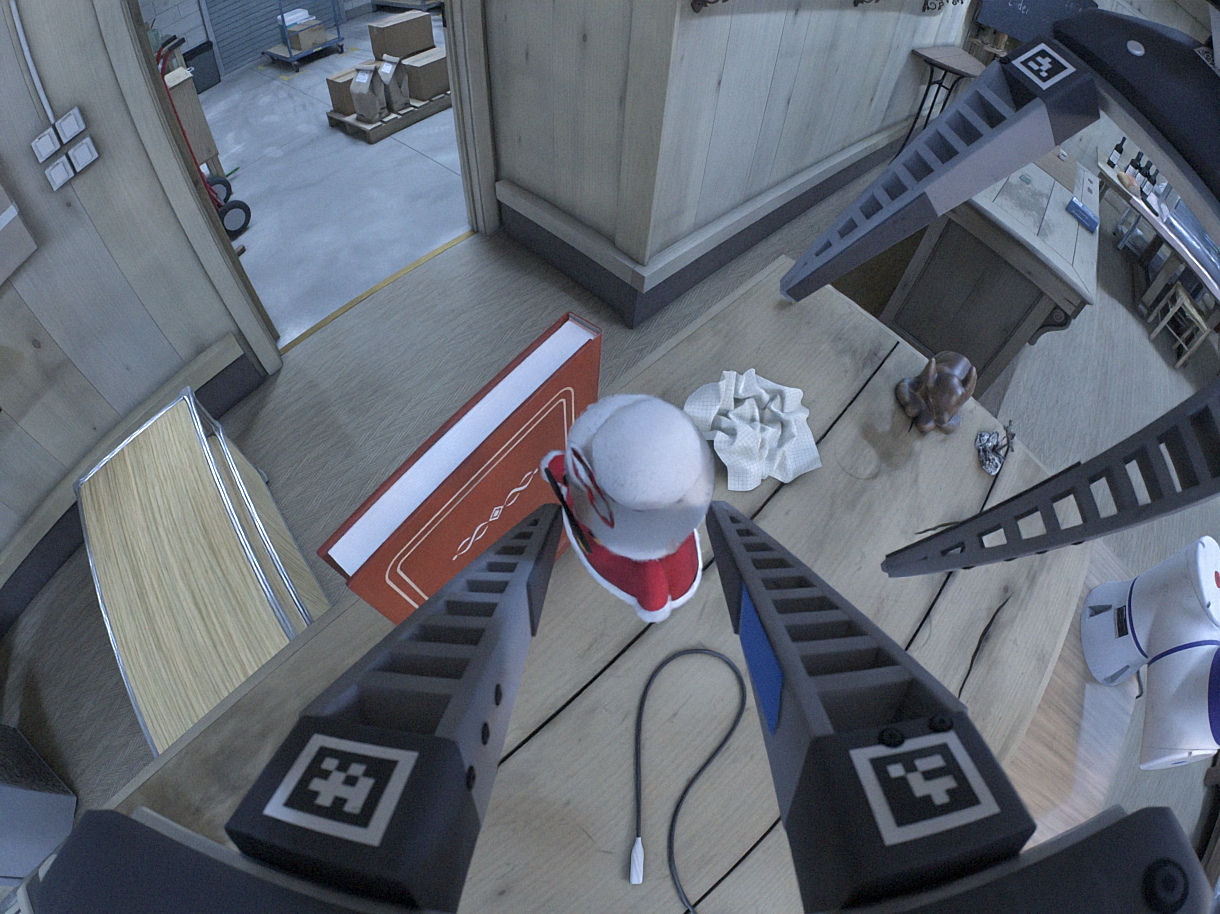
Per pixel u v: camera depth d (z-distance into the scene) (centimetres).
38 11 38.2
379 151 266.3
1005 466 65.9
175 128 105.5
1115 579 69.6
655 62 115.1
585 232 183.1
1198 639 37.9
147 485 103.9
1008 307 143.4
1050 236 125.6
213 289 143.3
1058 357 208.5
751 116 157.8
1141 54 5.3
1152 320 245.2
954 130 11.3
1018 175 147.2
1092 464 7.8
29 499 116.3
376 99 254.6
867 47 174.8
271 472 163.6
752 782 46.6
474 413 31.5
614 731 49.3
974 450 67.1
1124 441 7.2
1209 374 227.5
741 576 10.6
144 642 85.3
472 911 39.0
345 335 193.7
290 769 5.1
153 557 95.2
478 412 31.5
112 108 77.9
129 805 38.2
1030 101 9.2
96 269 103.6
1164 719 37.8
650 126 132.1
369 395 179.9
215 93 363.0
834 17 143.0
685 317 201.7
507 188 197.1
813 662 7.6
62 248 89.8
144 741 113.4
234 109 329.1
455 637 9.0
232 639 88.6
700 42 115.4
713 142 154.2
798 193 216.4
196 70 348.1
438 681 7.2
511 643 9.2
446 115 288.3
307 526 154.9
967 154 10.5
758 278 81.7
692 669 52.6
